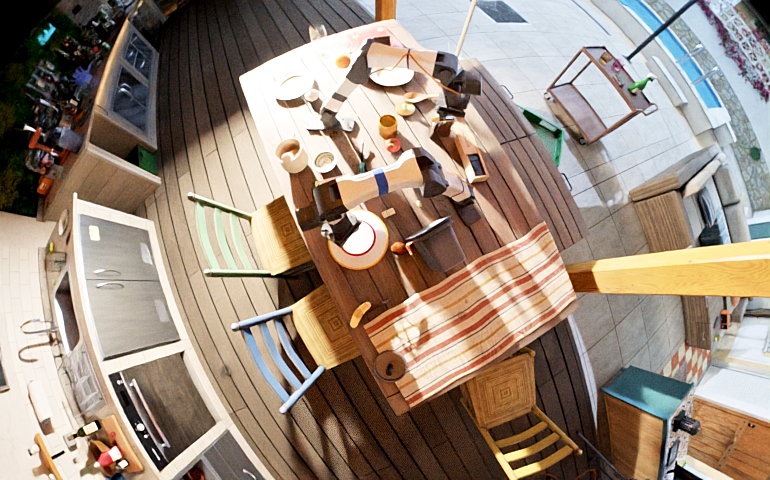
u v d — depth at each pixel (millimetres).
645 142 1789
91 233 848
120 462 715
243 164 1616
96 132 836
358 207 919
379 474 1691
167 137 1563
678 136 1839
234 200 1618
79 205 750
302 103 900
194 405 1334
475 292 940
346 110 910
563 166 1728
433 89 926
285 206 1199
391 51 490
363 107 913
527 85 1710
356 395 1675
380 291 926
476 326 942
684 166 1154
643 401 1255
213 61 1576
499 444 1100
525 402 1269
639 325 1786
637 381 1467
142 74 1214
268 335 946
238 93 1595
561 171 1727
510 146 1250
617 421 1559
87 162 755
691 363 1864
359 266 910
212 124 1590
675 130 1836
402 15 1648
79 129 627
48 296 666
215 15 1524
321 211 536
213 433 1368
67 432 511
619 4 1365
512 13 1700
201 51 1546
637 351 1790
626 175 1767
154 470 739
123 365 903
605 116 1755
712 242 1617
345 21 1626
